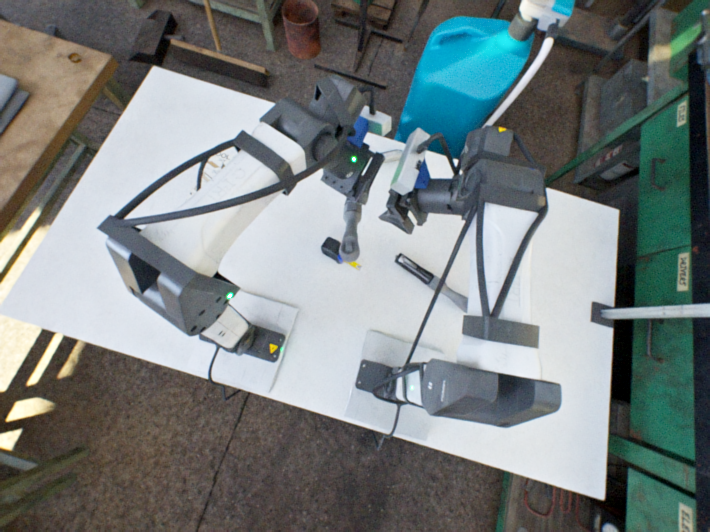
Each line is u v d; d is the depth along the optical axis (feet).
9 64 2.471
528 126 6.022
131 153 2.545
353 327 2.318
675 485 2.293
